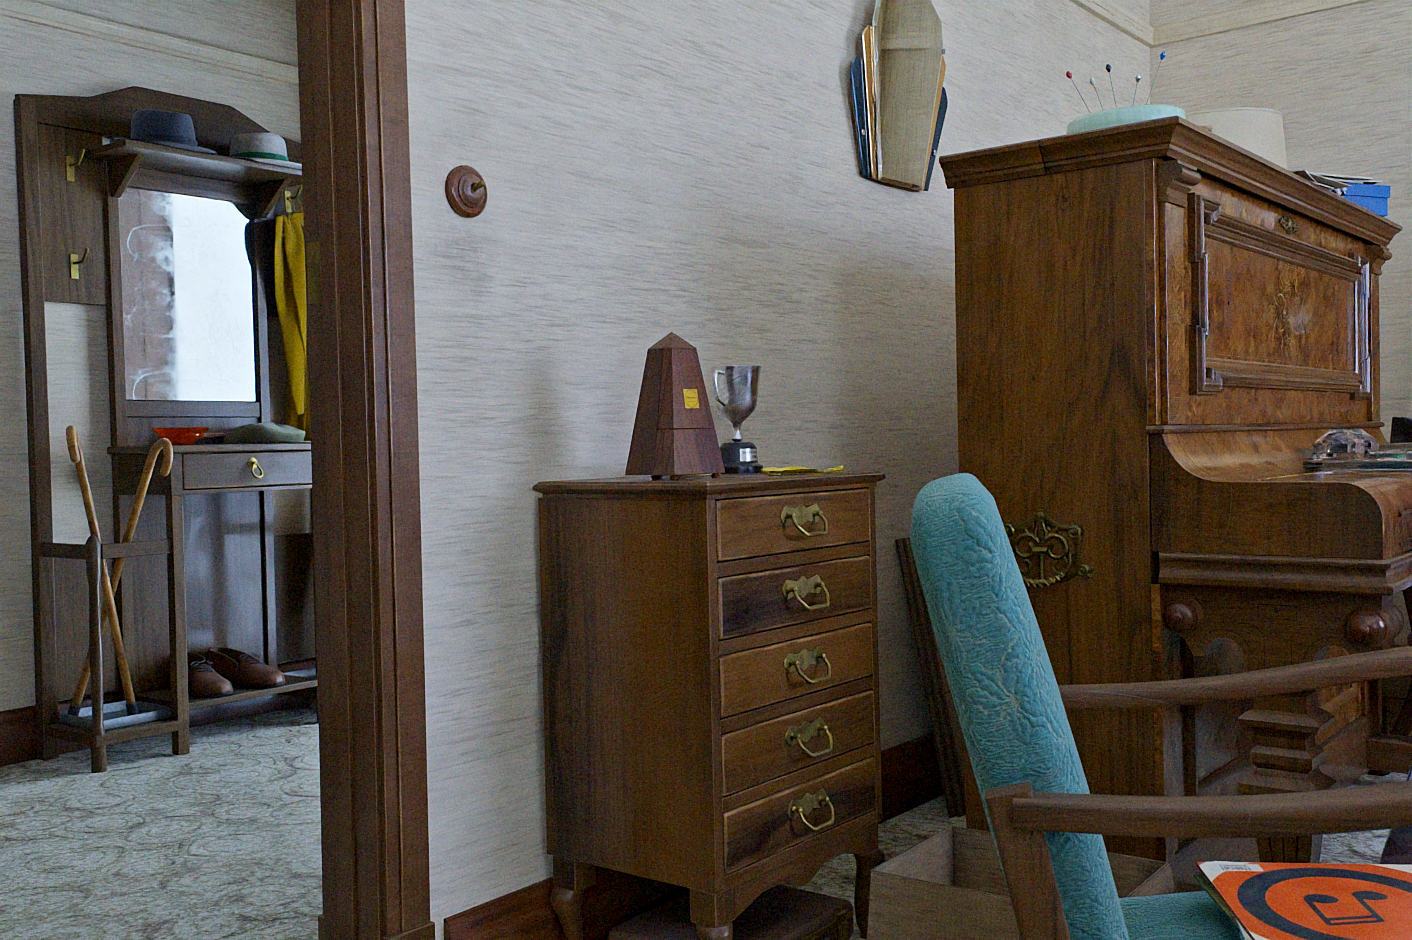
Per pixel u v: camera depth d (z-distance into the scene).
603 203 2.318
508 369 2.140
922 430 3.194
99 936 2.430
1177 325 2.149
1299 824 1.066
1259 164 2.373
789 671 2.096
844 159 2.928
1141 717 2.139
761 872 2.042
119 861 2.868
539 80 2.199
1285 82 4.118
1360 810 1.057
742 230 2.634
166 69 4.201
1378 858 2.701
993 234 2.269
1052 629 2.226
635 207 2.384
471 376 2.078
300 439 4.218
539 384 2.194
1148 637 2.127
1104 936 1.159
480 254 2.095
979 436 2.296
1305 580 1.978
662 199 2.442
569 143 2.253
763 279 2.688
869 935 2.029
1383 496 1.968
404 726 1.951
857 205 2.969
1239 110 3.684
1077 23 3.917
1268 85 4.148
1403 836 1.811
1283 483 1.999
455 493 2.052
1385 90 3.953
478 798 2.086
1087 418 2.177
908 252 3.146
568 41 2.253
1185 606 2.093
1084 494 2.185
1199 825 1.084
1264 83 4.155
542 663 2.161
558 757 2.145
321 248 1.963
